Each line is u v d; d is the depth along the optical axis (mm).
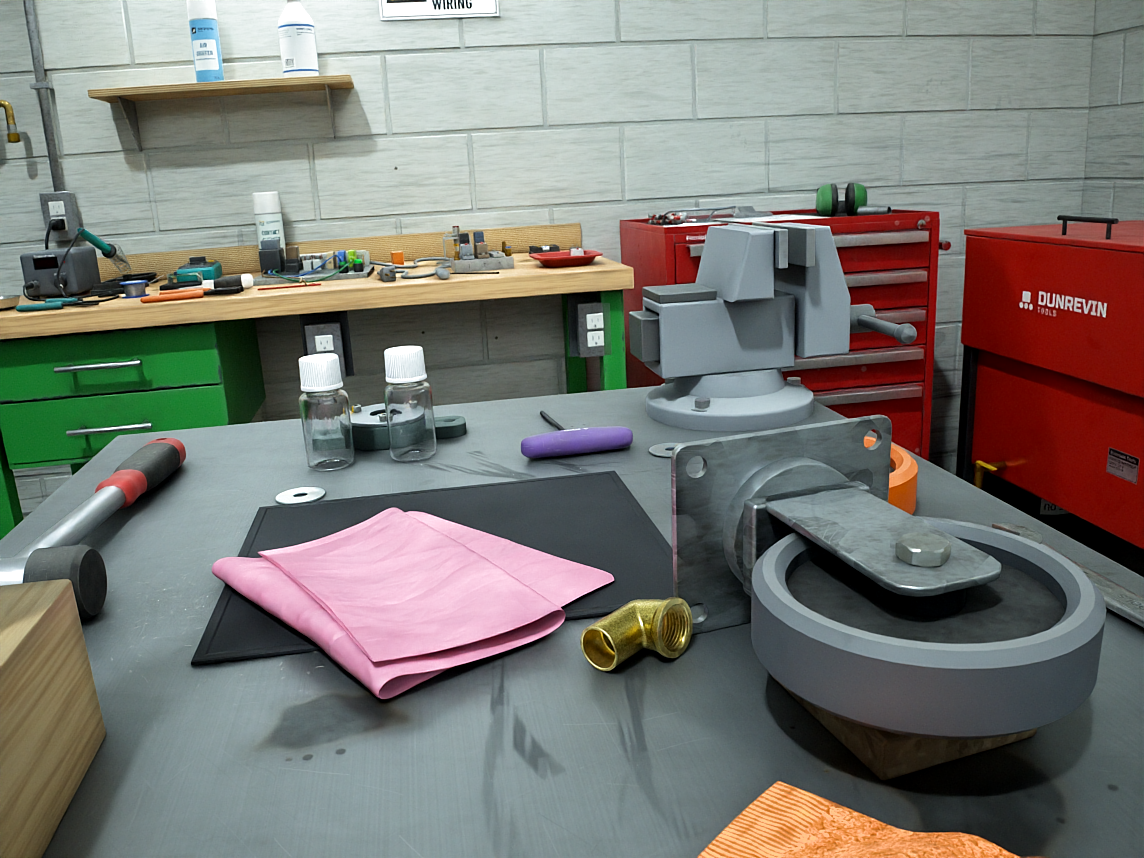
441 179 2411
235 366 2044
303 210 2374
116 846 309
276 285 2004
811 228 744
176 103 2257
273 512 627
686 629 421
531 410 874
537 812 318
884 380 2262
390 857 300
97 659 440
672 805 318
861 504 395
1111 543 2594
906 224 2168
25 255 2015
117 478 642
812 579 364
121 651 447
